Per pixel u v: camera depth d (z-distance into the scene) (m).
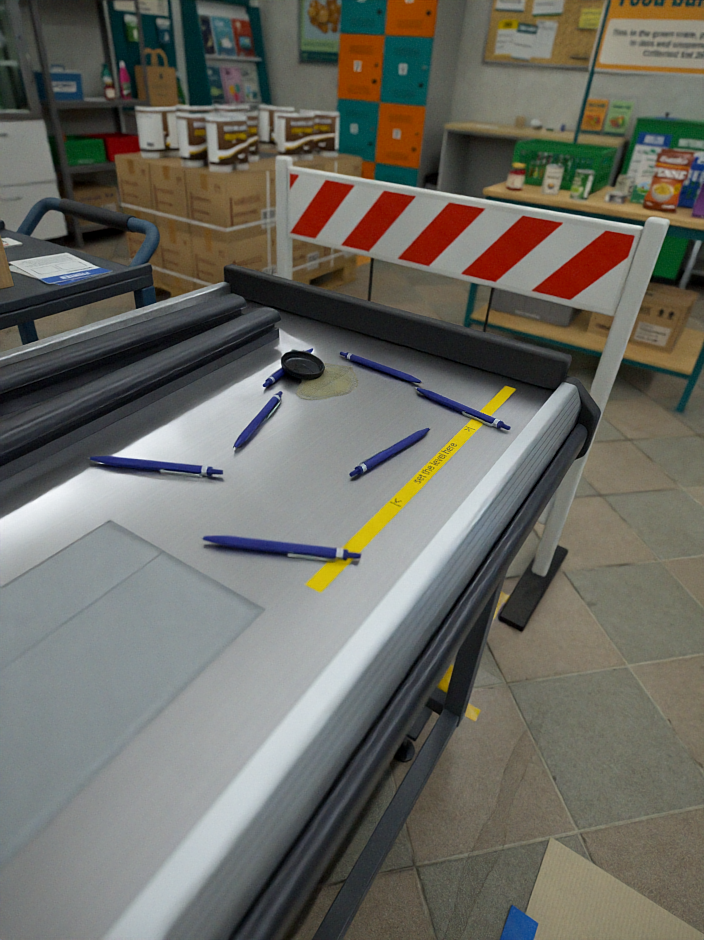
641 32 2.571
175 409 0.709
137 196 3.099
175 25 4.664
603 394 1.321
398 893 1.045
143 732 0.371
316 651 0.429
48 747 0.359
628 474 2.197
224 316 0.920
